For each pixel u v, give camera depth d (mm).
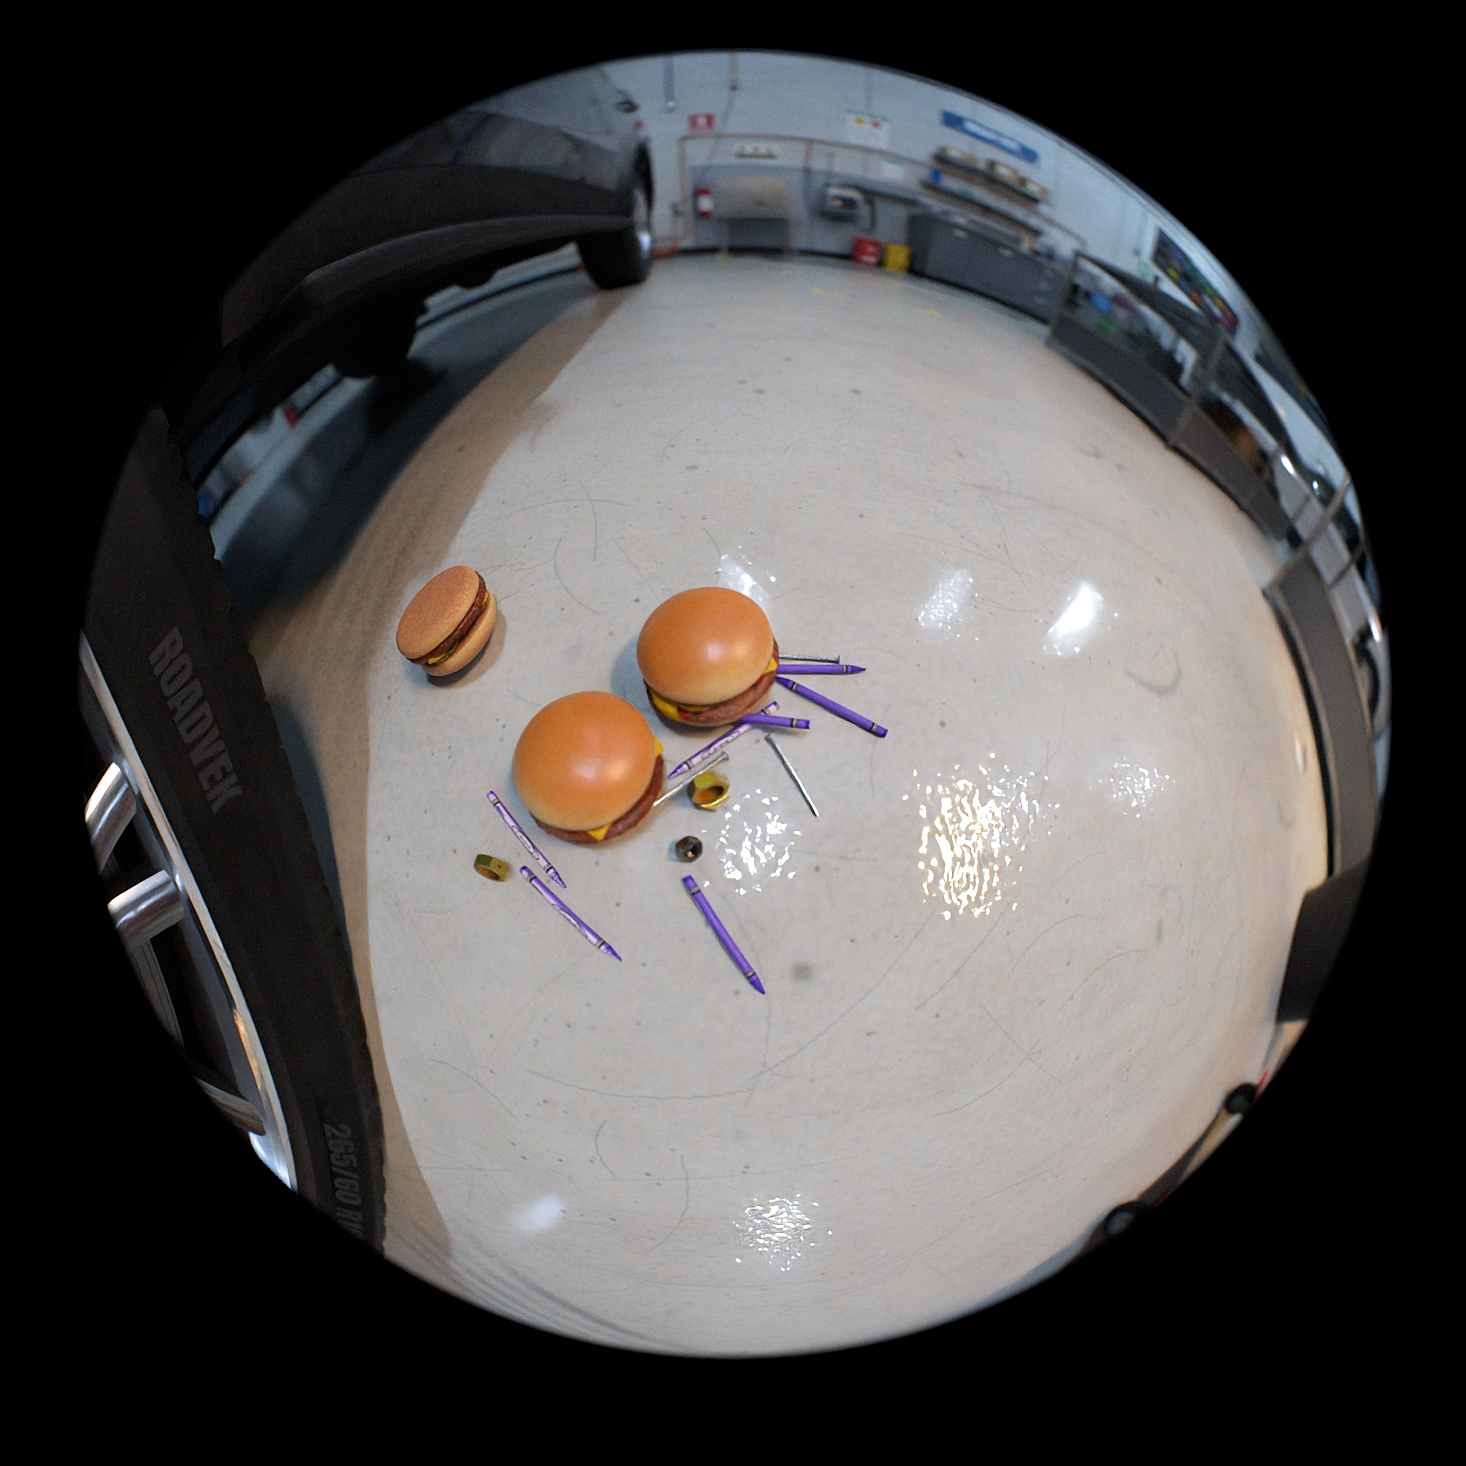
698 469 447
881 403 545
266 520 615
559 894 259
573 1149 164
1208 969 163
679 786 275
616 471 452
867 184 1413
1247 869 201
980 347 867
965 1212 101
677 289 1117
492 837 275
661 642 265
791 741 306
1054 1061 177
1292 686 324
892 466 457
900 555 386
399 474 525
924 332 857
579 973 235
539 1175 143
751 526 401
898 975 232
